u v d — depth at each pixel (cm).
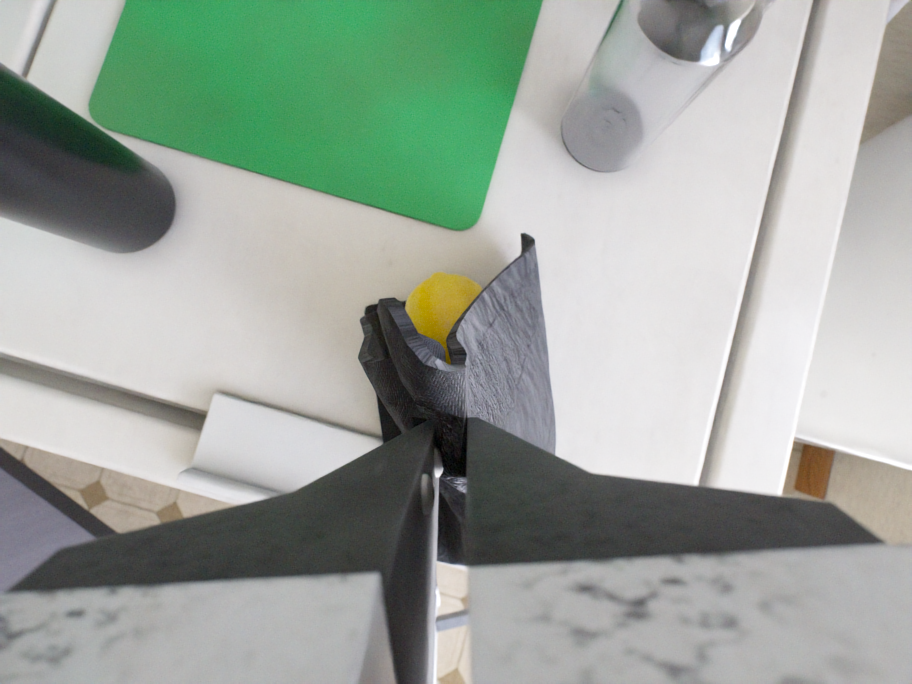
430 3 30.1
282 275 28.9
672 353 29.2
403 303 27.1
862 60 31.2
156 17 29.5
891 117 72.2
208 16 29.6
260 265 28.9
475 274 29.2
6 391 27.9
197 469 27.1
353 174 29.1
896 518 93.7
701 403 29.0
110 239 25.4
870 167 58.7
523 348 18.8
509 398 14.4
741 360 29.5
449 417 8.1
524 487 5.0
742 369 29.4
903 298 48.8
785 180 30.5
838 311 57.2
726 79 30.7
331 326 28.7
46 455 115.3
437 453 8.2
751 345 29.5
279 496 5.4
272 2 29.8
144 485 115.4
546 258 29.4
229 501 28.0
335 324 28.7
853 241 58.0
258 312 28.6
